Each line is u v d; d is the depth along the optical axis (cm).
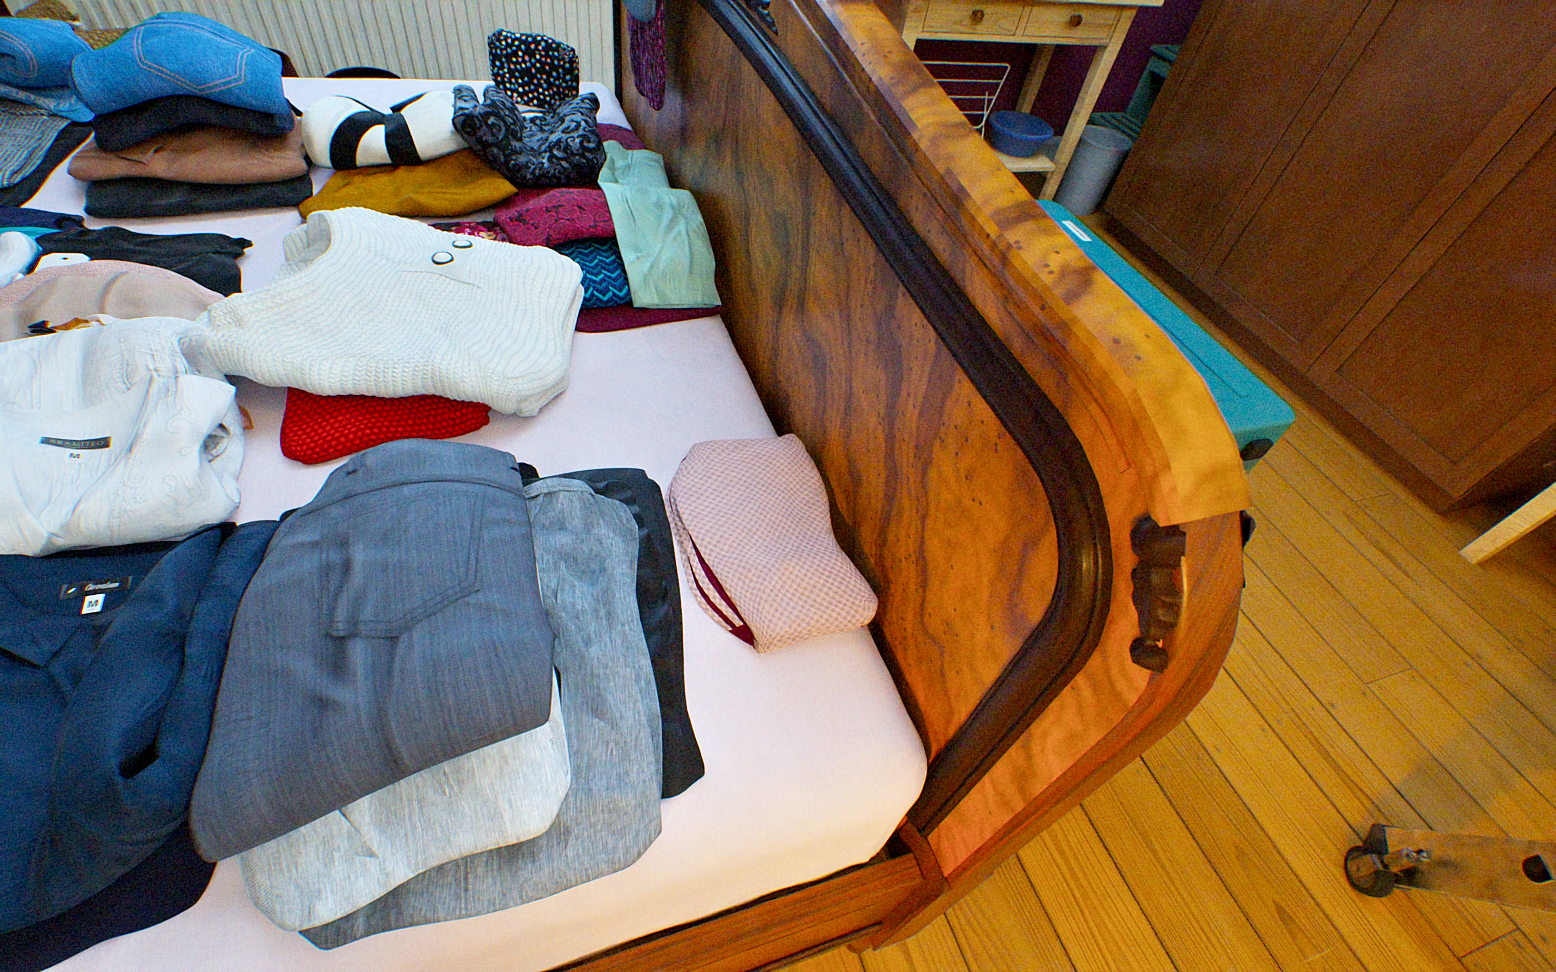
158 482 63.9
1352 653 157.0
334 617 52.8
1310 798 133.2
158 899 49.5
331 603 53.7
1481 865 107.8
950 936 110.5
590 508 70.6
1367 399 198.5
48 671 57.1
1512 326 168.9
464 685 48.7
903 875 74.1
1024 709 53.6
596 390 89.6
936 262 55.5
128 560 64.5
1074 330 42.7
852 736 64.4
